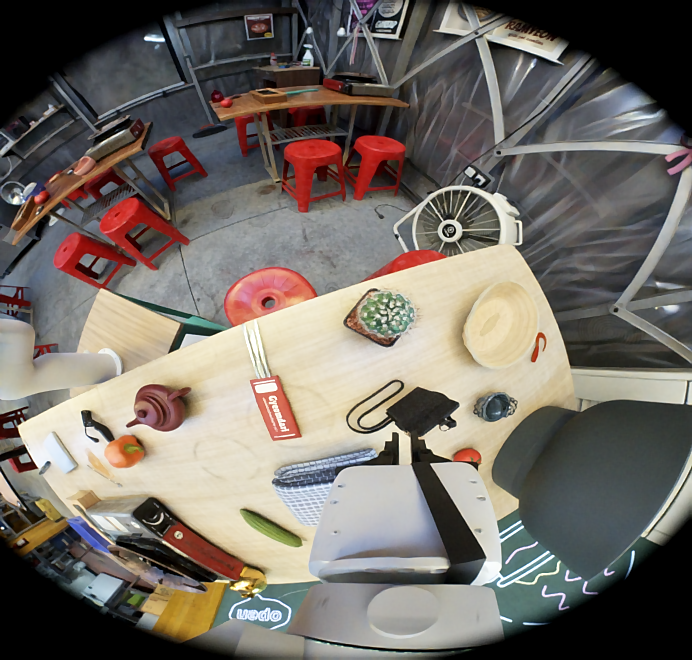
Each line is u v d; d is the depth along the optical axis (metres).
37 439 0.203
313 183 1.224
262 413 0.293
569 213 1.004
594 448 0.126
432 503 0.067
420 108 0.731
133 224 0.678
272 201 1.177
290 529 0.262
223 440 0.290
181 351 0.306
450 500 0.066
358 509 0.076
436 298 0.351
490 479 0.307
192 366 0.305
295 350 0.322
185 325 0.422
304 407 0.310
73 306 0.957
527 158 0.952
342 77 0.430
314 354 0.323
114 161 0.381
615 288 0.682
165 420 0.235
